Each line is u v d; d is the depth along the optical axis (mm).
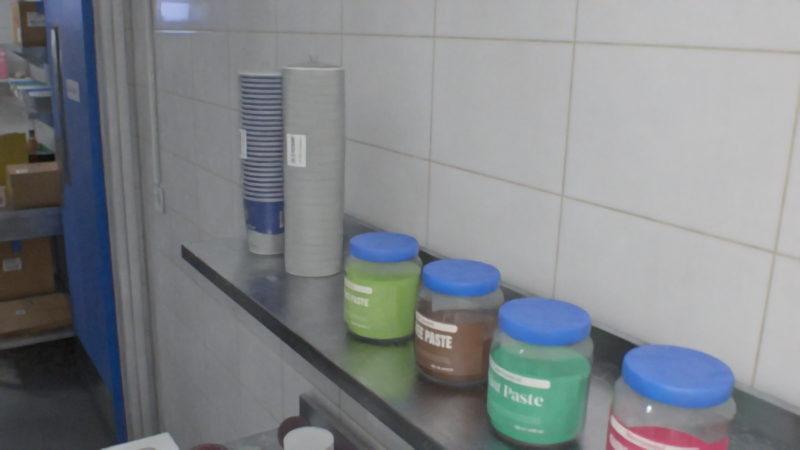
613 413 629
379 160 1338
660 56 815
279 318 1025
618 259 903
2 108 4995
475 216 1127
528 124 1005
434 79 1170
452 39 1119
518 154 1030
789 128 703
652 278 864
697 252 808
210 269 1241
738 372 782
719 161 771
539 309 740
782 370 739
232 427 2241
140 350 2952
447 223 1189
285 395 1851
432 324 832
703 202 794
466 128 1118
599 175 912
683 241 821
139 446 1403
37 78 4766
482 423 762
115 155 2731
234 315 2092
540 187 1002
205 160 2135
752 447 724
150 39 2429
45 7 3331
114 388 3067
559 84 948
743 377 778
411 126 1239
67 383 3723
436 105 1174
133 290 2879
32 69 4918
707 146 781
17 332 3815
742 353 776
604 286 928
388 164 1314
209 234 2187
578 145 935
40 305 4154
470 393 825
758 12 713
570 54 926
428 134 1202
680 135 807
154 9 2382
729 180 764
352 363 892
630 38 846
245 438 1635
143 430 3039
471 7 1073
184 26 2150
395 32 1244
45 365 3912
